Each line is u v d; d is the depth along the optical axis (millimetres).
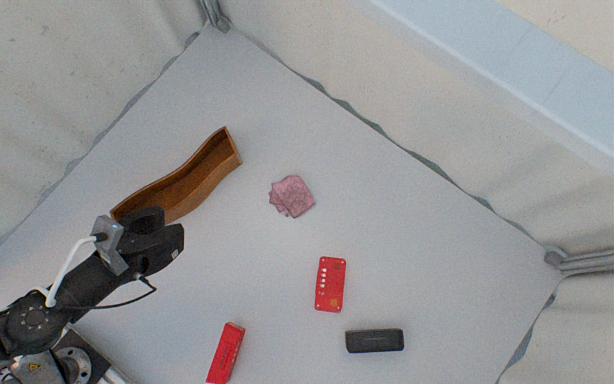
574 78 204
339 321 1111
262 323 1111
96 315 1118
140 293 1130
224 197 1185
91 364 1042
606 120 200
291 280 1134
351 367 1086
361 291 1127
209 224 1169
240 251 1152
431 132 1057
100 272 672
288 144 1219
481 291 1126
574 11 560
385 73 969
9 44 853
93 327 1112
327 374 1083
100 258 700
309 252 1150
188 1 1181
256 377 1082
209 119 1237
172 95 1254
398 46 858
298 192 1168
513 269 1138
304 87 1258
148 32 1135
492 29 210
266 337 1103
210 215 1174
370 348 1027
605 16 541
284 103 1247
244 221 1170
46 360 941
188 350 1098
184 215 1173
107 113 1194
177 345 1100
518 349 1885
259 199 1184
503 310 1115
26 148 1043
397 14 213
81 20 948
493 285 1129
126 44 1087
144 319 1115
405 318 1112
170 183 1165
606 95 202
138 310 1120
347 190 1188
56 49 932
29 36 866
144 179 1198
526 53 207
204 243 1157
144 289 1132
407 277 1134
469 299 1121
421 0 214
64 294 636
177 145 1220
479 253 1148
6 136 978
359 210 1175
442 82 851
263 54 1282
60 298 631
